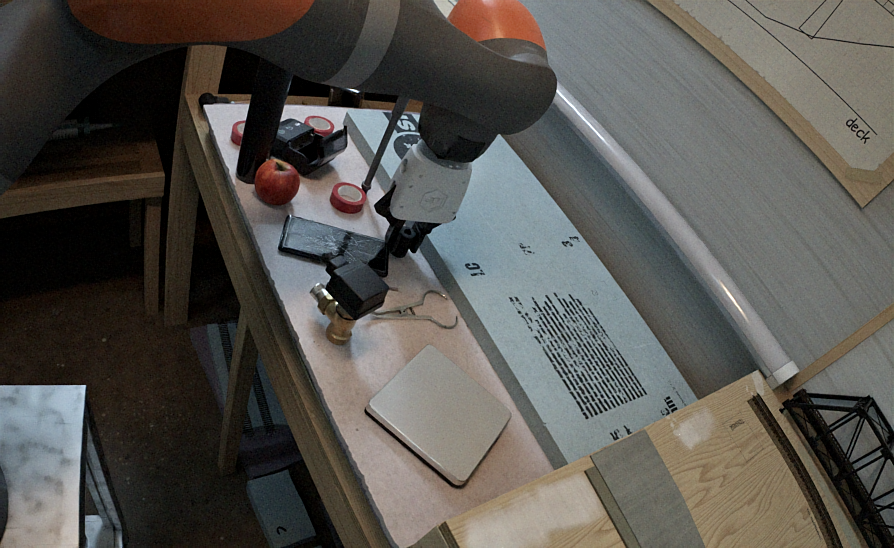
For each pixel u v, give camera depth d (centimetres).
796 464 72.6
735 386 76.3
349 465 68.6
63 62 30.6
